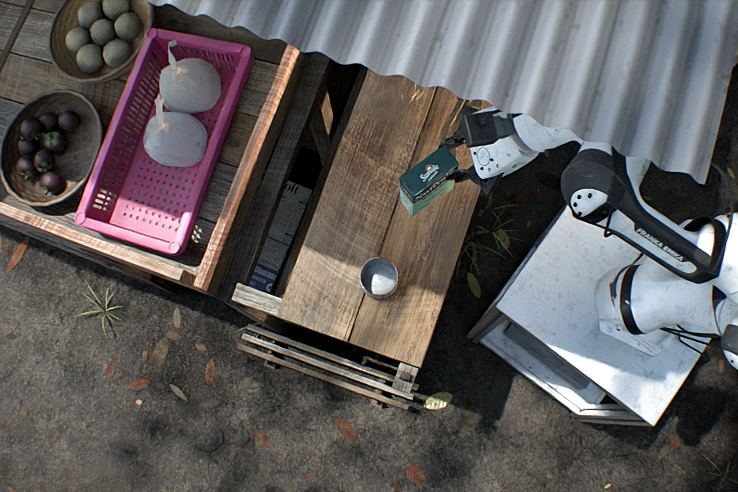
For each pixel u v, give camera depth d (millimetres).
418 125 1789
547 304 1860
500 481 2587
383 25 732
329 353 2551
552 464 2588
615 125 700
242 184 1790
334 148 2353
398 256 1736
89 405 2702
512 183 2778
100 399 2705
